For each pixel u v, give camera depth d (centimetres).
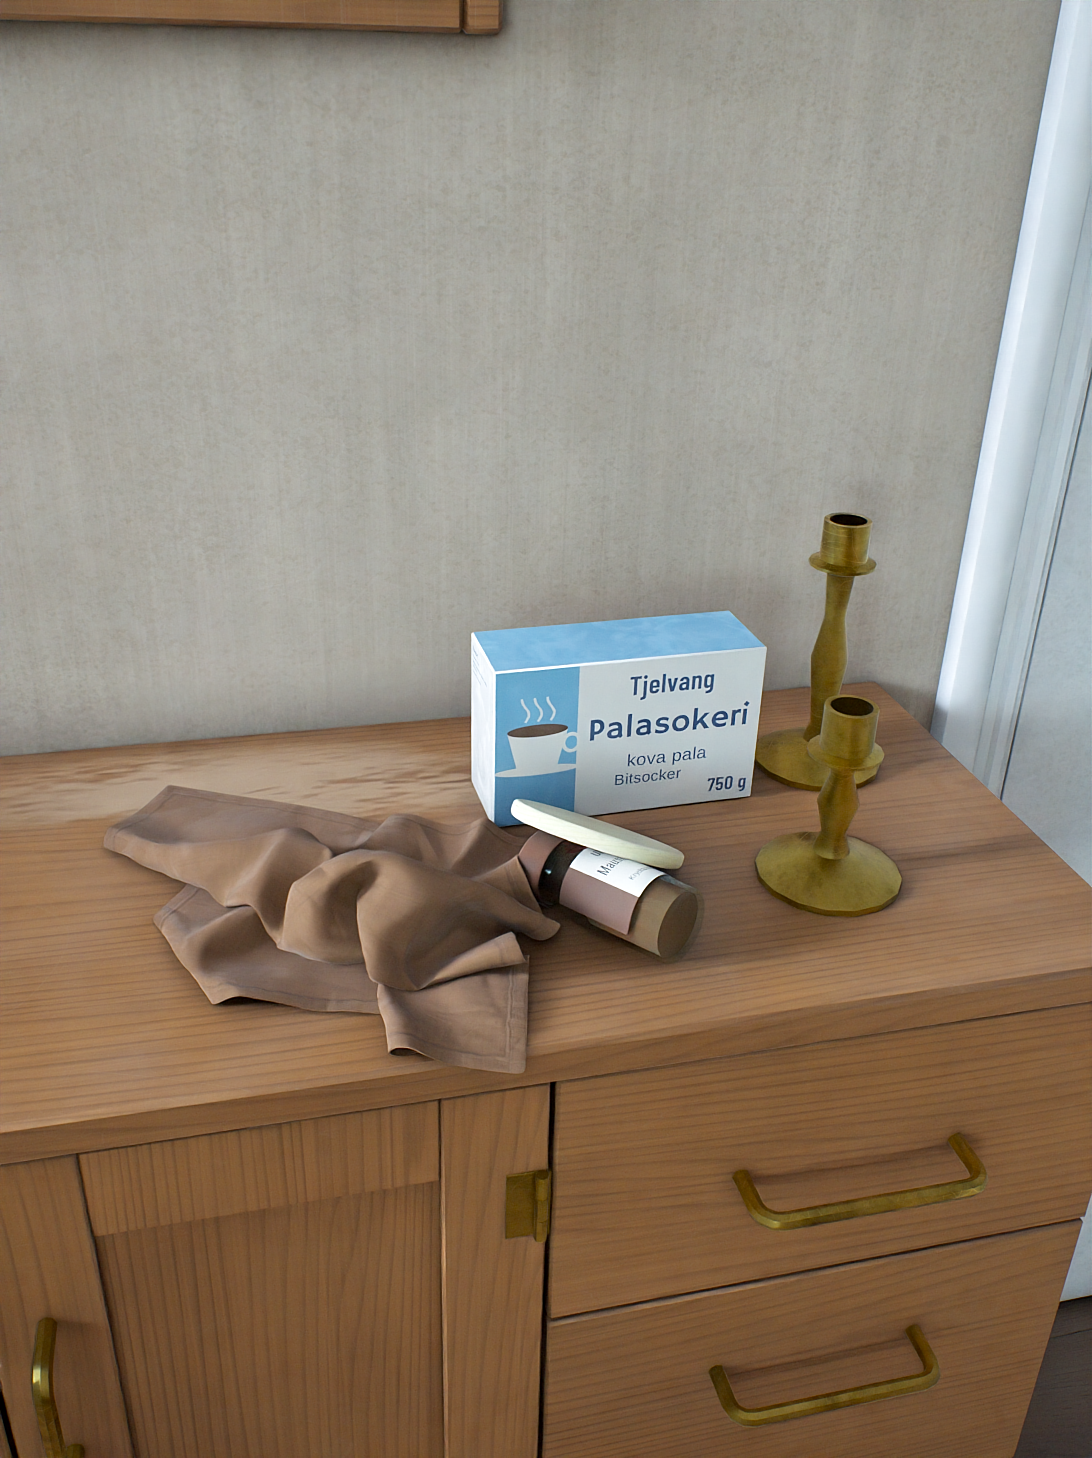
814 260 85.1
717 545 92.8
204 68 72.1
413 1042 61.9
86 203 73.8
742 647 79.8
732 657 79.6
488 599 90.6
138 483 81.5
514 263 80.8
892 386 90.4
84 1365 66.2
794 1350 79.5
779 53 78.8
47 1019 64.2
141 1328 66.7
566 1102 65.7
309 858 71.6
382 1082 61.8
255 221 76.2
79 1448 68.5
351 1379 72.2
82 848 77.6
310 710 91.2
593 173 79.4
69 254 74.8
